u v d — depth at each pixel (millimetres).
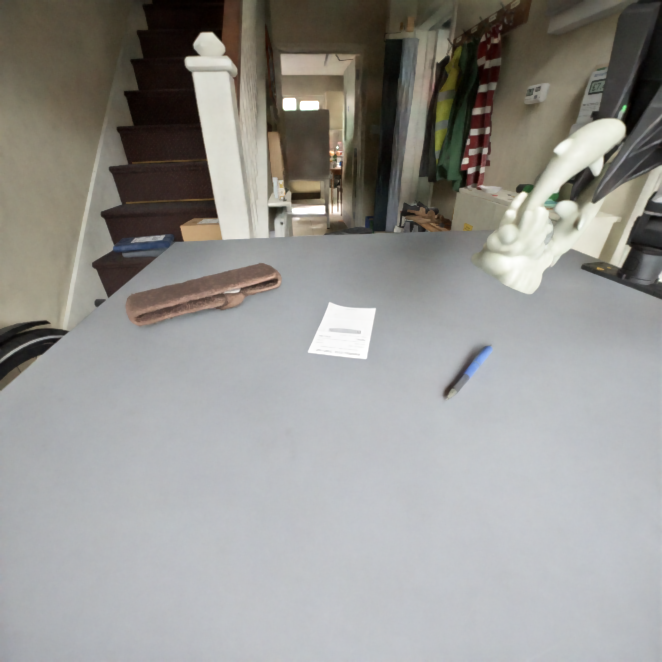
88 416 316
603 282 611
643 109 229
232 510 233
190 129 1778
